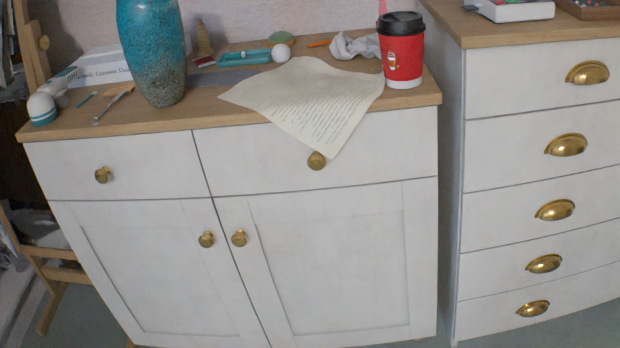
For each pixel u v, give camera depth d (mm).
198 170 764
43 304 1110
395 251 909
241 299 909
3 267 1072
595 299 1095
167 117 722
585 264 1014
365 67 894
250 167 775
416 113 777
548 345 1066
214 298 911
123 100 805
